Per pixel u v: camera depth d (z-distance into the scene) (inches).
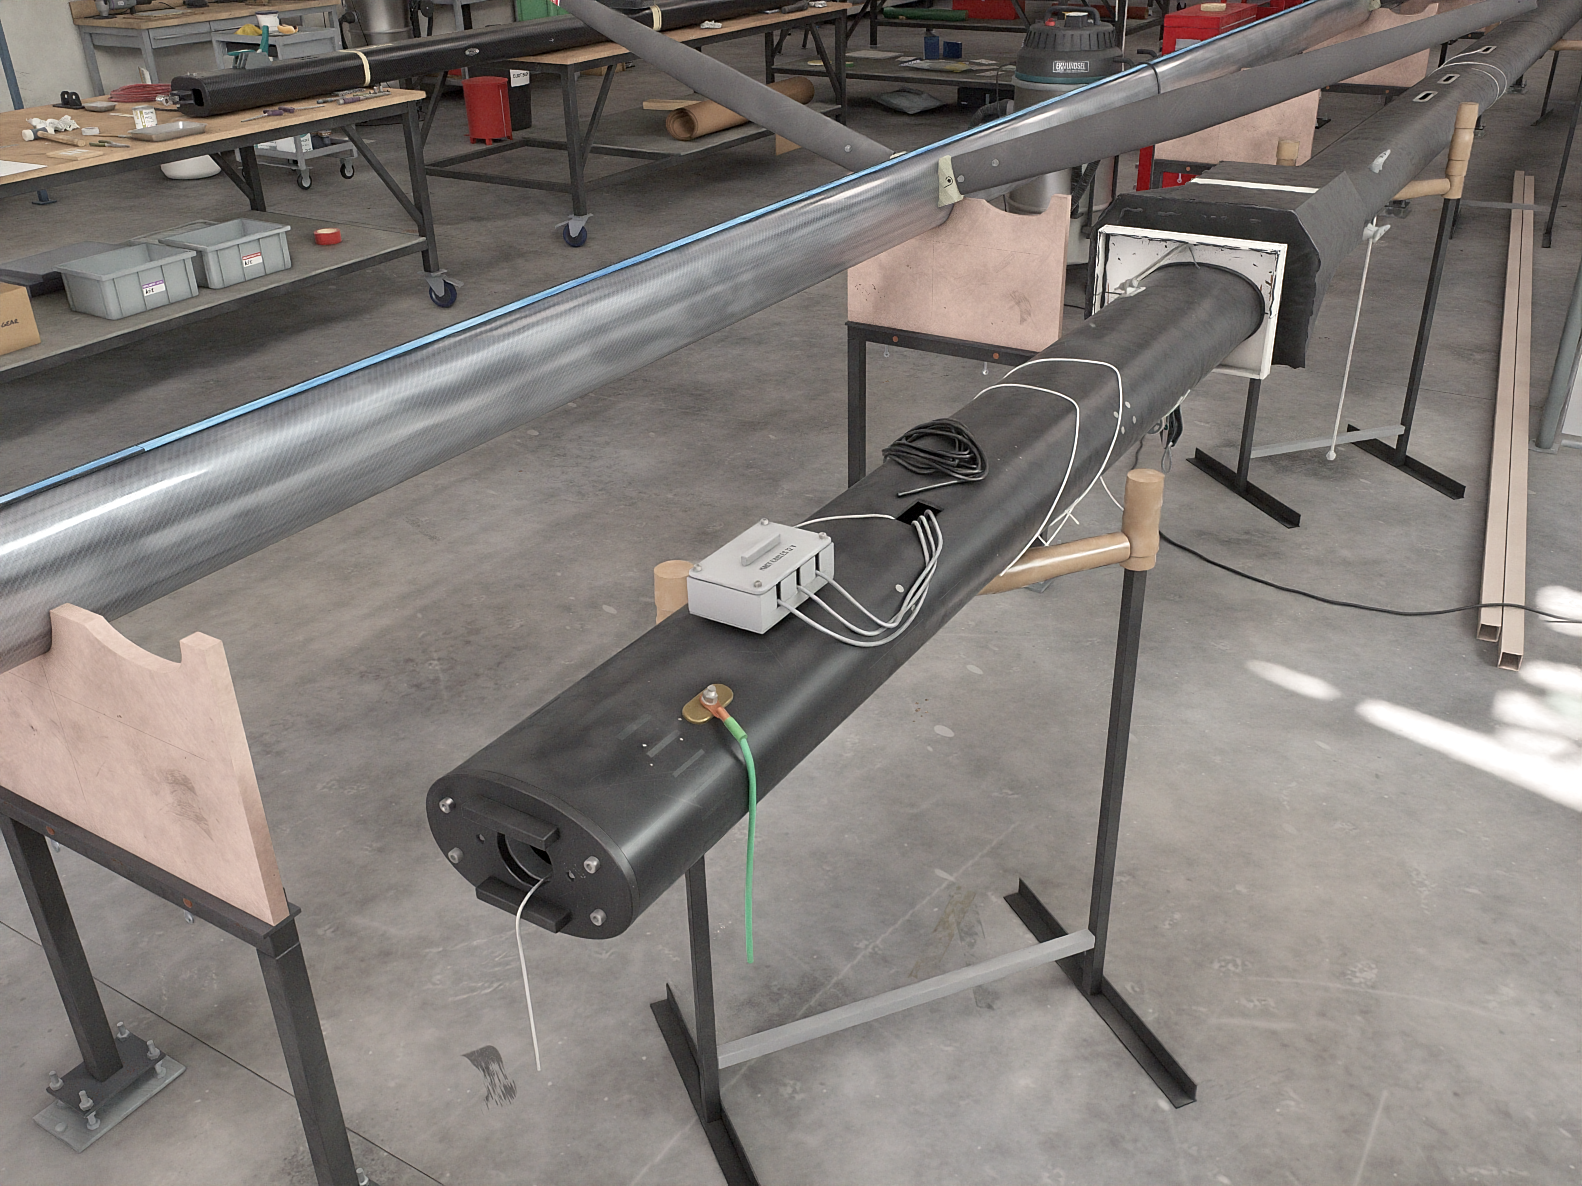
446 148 380.38
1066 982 99.31
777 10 329.86
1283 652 138.54
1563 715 127.76
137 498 70.56
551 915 50.89
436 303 248.27
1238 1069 92.02
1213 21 243.62
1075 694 132.54
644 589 152.97
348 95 230.51
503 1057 94.21
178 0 379.50
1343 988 98.25
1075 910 105.94
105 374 220.11
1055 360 89.63
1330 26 255.42
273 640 144.71
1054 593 150.27
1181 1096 89.96
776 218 115.76
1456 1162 85.27
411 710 132.41
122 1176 86.34
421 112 433.26
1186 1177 84.72
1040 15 500.30
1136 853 111.71
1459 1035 94.22
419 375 85.14
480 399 89.51
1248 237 110.06
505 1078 92.60
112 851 74.26
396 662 140.29
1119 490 173.49
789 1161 86.32
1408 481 174.12
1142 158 259.18
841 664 59.96
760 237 113.28
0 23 312.02
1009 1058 93.24
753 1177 83.82
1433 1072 91.47
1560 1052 92.74
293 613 149.76
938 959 101.60
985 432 78.81
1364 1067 91.95
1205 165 222.12
